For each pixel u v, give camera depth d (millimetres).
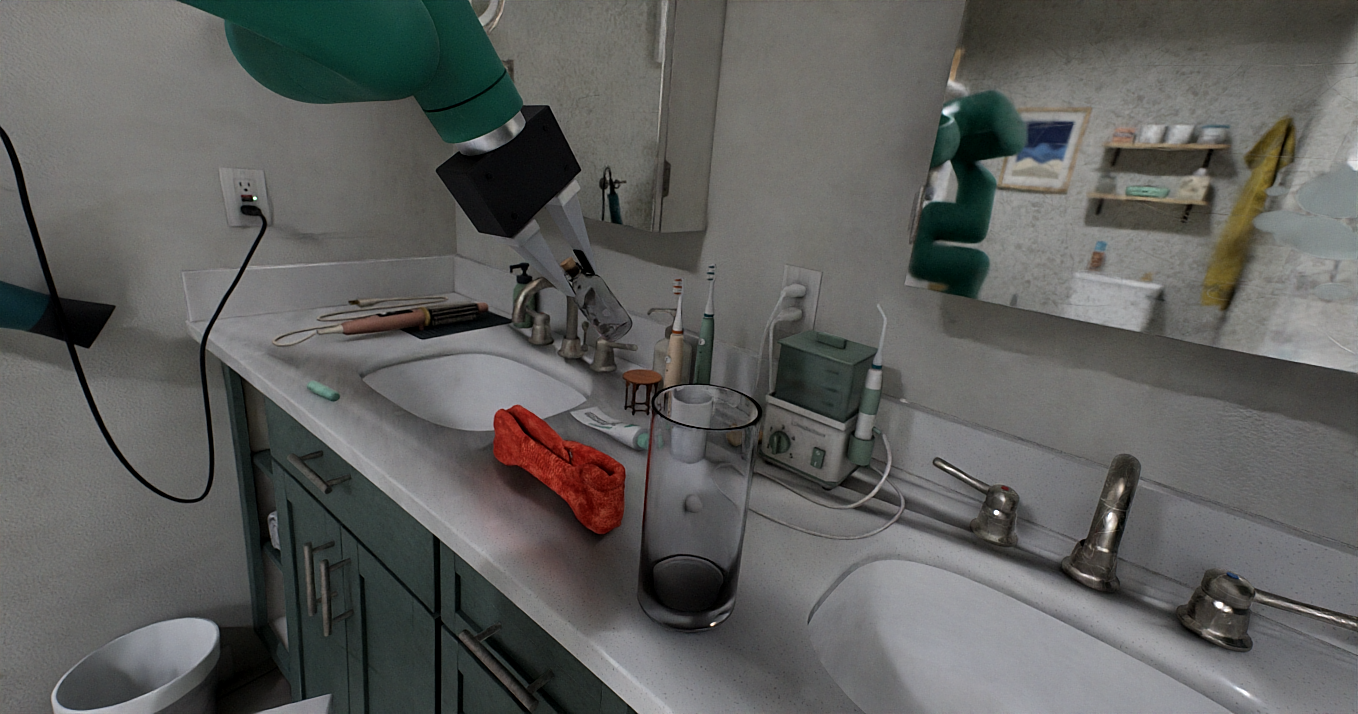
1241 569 676
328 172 1343
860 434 784
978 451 821
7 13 997
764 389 1029
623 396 1059
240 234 1254
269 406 1076
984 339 811
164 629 1313
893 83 830
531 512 709
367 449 813
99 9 1056
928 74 801
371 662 985
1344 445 630
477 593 722
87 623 1254
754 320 1043
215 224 1221
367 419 893
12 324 1010
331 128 1328
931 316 850
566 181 569
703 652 537
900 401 893
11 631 1182
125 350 1175
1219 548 684
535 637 639
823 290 949
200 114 1168
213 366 1278
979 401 829
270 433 1099
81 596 1234
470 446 843
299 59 370
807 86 909
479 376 1293
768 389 1024
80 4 1042
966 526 771
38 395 1113
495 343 1266
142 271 1163
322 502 990
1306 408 639
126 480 1229
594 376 1137
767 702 496
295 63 376
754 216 1007
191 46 1140
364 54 351
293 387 974
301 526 1102
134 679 1303
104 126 1087
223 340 1139
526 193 535
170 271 1191
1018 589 690
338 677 1075
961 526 770
